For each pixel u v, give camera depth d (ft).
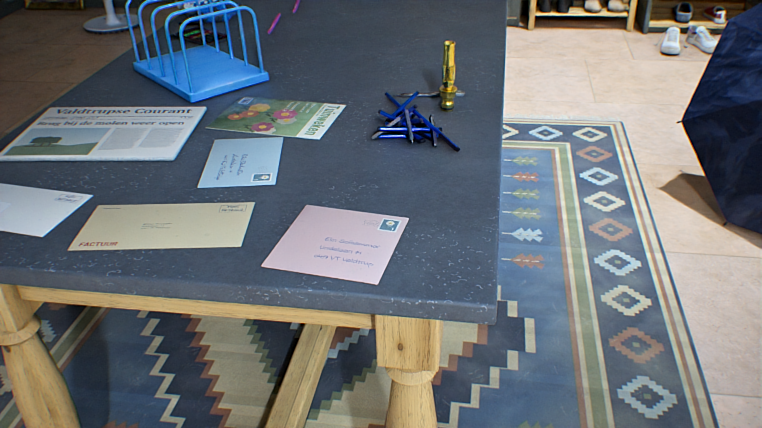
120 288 2.769
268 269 2.744
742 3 13.684
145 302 3.247
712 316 6.273
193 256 2.839
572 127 9.751
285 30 5.493
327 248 2.845
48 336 6.292
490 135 3.741
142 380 5.783
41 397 3.665
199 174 3.453
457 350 5.958
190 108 4.113
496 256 2.776
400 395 3.229
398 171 3.421
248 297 2.684
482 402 5.454
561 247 7.239
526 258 7.088
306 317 3.132
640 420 5.260
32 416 3.708
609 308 6.382
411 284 2.630
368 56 4.914
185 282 2.701
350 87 4.414
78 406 5.558
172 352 6.059
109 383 5.766
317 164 3.512
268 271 2.732
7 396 5.667
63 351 6.116
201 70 4.573
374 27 5.500
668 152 9.040
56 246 2.934
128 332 6.305
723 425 5.209
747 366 5.723
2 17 15.546
